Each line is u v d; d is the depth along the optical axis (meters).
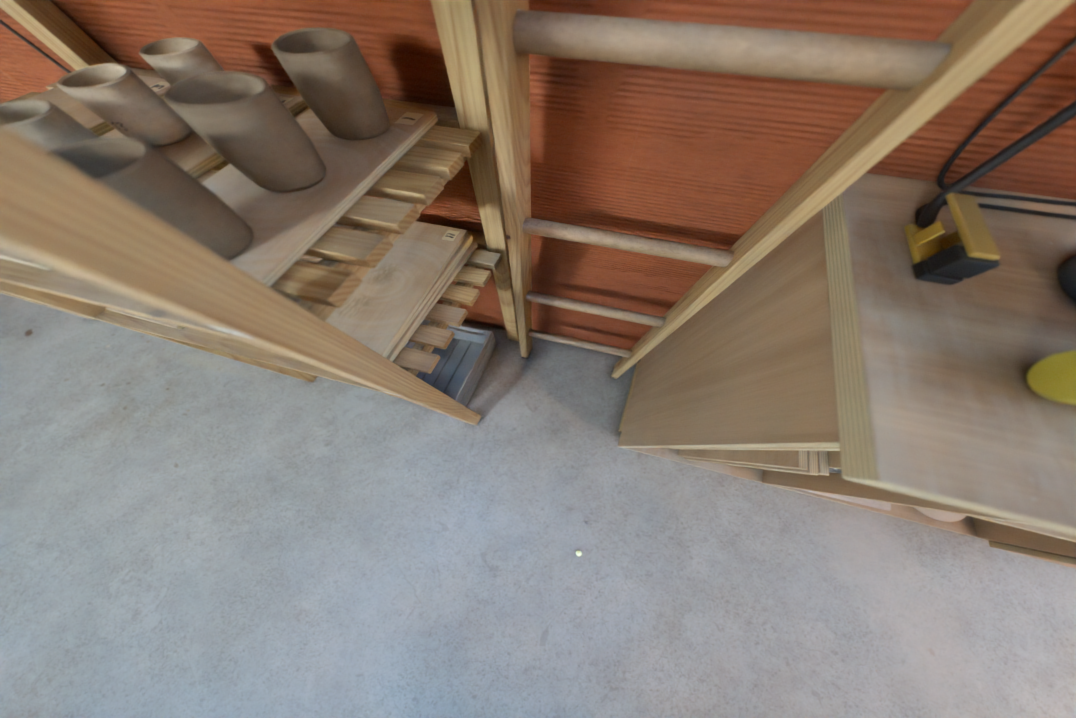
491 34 0.266
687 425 0.561
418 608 0.852
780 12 0.285
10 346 1.270
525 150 0.402
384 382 0.409
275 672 0.791
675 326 0.673
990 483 0.216
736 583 0.874
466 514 0.962
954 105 0.314
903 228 0.341
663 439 0.643
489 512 0.964
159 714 0.756
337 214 0.322
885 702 0.758
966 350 0.267
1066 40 0.260
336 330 0.294
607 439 1.071
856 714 0.748
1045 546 0.728
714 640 0.816
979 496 0.212
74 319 1.334
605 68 0.357
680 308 0.633
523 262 0.607
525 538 0.930
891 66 0.235
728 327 0.551
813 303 0.365
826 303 0.345
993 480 0.216
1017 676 0.778
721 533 0.933
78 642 0.822
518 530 0.940
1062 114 0.251
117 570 0.898
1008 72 0.284
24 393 1.169
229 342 0.563
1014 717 0.744
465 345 1.250
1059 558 0.716
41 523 0.958
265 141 0.276
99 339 1.283
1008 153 0.279
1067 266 0.303
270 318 0.228
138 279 0.155
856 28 0.282
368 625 0.835
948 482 0.216
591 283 0.794
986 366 0.259
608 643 0.814
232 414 1.123
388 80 0.433
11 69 0.592
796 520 0.948
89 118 0.411
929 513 0.835
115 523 0.957
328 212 0.314
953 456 0.224
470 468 1.028
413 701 0.764
